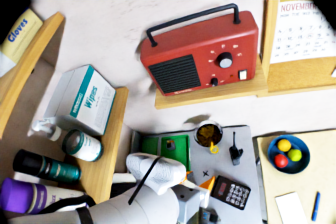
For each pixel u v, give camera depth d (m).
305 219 0.653
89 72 0.446
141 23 0.371
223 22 0.303
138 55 0.459
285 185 0.751
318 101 0.592
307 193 0.701
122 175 0.512
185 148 0.837
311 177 0.721
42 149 0.449
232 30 0.286
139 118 0.803
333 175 0.683
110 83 0.574
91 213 0.149
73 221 0.143
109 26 0.378
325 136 0.765
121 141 0.820
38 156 0.355
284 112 0.684
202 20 0.357
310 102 0.603
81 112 0.417
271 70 0.463
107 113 0.510
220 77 0.377
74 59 0.474
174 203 0.212
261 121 0.769
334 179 0.675
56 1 0.312
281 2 0.288
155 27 0.305
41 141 0.448
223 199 0.658
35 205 0.284
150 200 0.190
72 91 0.420
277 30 0.346
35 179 0.418
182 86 0.405
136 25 0.376
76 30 0.385
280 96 0.587
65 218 0.142
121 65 0.495
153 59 0.334
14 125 0.379
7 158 0.353
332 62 0.401
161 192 0.207
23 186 0.275
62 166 0.407
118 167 0.777
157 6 0.333
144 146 0.919
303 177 0.735
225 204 0.674
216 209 0.678
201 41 0.300
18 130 0.388
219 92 0.405
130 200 0.176
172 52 0.319
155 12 0.346
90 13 0.346
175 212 0.209
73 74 0.457
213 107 0.683
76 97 0.404
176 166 0.194
